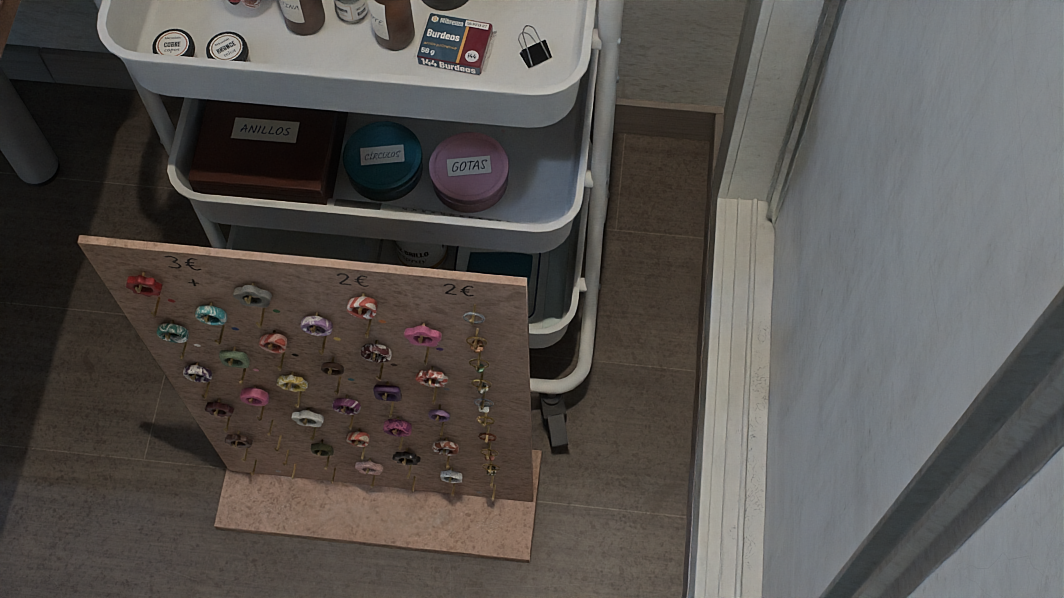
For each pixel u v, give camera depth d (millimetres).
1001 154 707
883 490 914
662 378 1804
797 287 1423
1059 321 459
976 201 748
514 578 1688
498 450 1547
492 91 1152
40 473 1754
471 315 1218
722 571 1504
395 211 1435
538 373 1809
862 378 1024
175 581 1690
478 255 1716
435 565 1696
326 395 1447
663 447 1762
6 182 1946
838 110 1261
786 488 1365
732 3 1697
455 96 1177
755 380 1604
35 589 1687
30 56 1963
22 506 1734
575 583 1685
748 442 1570
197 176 1412
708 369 1613
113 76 1986
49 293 1867
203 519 1725
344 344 1313
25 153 1859
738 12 1712
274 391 1453
